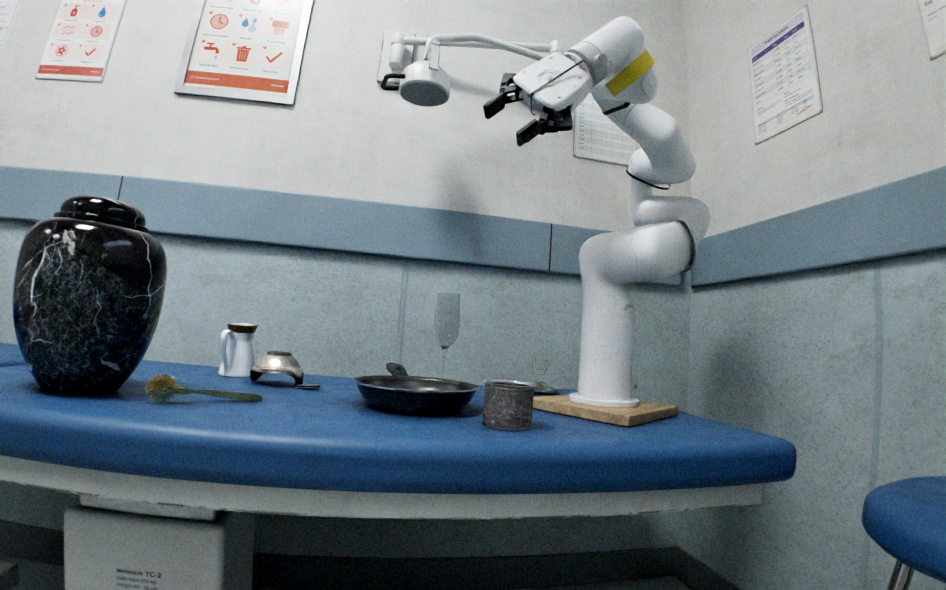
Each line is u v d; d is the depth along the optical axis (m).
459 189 1.285
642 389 1.327
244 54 1.203
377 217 1.210
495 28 1.365
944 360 0.650
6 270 1.023
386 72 1.259
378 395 0.640
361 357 1.184
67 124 1.092
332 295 1.187
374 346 1.193
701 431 0.640
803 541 0.875
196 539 0.608
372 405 0.695
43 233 0.482
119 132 1.119
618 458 0.528
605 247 0.781
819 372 0.910
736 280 1.178
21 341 0.478
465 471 0.491
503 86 0.732
